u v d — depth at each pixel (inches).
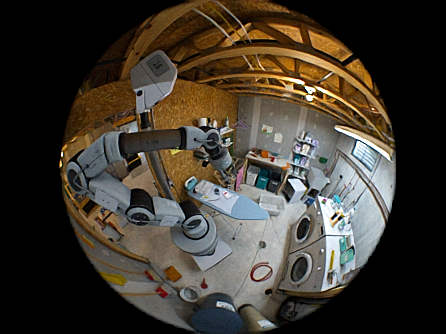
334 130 52.50
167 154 39.12
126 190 8.00
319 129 62.49
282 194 94.11
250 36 11.07
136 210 7.71
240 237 57.75
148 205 9.70
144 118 11.05
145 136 7.27
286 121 77.36
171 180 42.97
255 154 93.70
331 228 21.67
